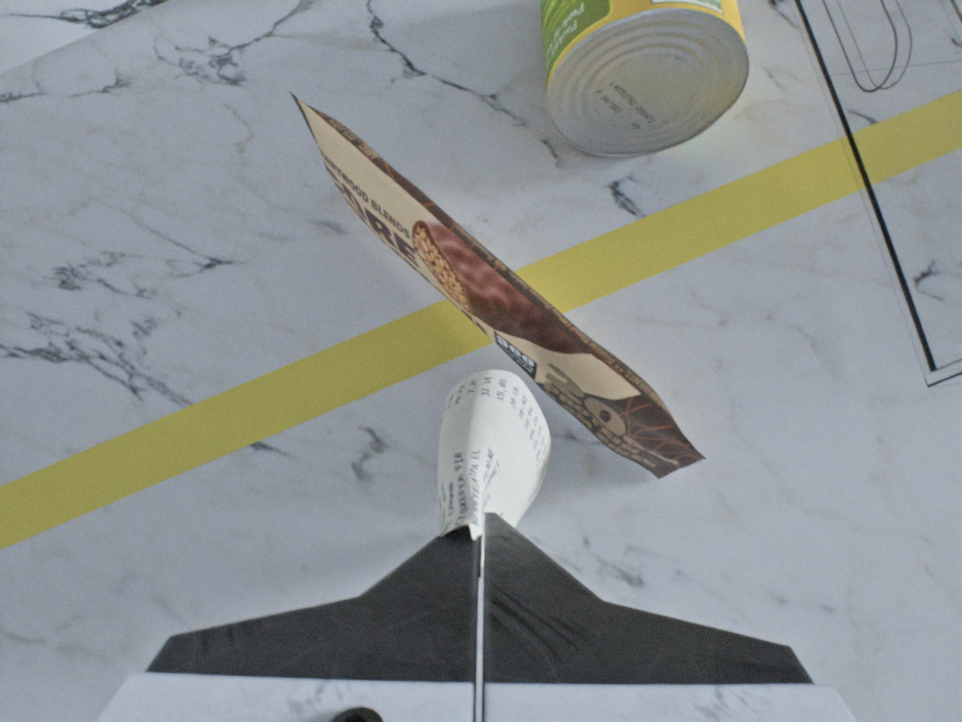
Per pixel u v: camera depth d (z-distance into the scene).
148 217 0.267
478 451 0.124
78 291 0.259
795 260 0.235
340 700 0.057
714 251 0.239
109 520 0.228
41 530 0.228
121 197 0.271
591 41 0.195
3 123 0.291
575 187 0.253
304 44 0.289
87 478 0.233
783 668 0.065
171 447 0.234
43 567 0.224
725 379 0.224
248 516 0.224
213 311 0.250
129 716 0.055
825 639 0.196
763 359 0.225
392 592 0.082
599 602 0.080
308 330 0.244
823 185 0.244
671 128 0.239
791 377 0.222
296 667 0.064
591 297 0.238
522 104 0.267
